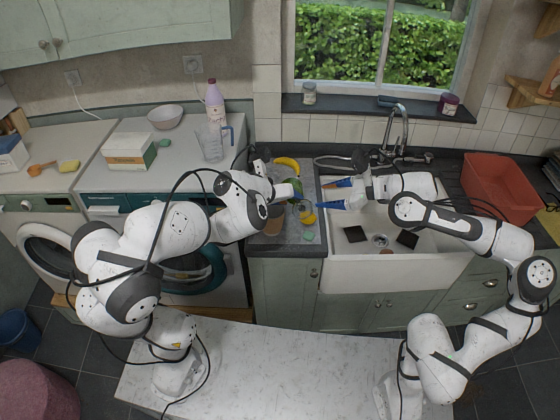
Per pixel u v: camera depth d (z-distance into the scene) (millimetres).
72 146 1215
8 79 1220
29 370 1238
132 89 1327
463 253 1181
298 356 1054
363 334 1832
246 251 1145
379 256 1179
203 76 1301
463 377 626
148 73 1277
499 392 1484
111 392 1514
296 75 3649
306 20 3113
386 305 1433
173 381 899
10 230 1190
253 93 1358
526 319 608
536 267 596
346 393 955
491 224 732
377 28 3198
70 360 1619
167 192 1024
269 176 1444
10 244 1744
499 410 1409
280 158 1488
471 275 1321
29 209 1052
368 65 3472
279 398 946
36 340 1634
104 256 487
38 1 737
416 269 1222
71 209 1074
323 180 1512
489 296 1494
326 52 3376
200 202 1051
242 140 1320
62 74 1237
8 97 1246
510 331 614
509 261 706
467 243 750
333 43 3327
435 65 3407
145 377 973
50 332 1736
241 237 842
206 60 1249
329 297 1417
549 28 990
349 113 1405
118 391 924
